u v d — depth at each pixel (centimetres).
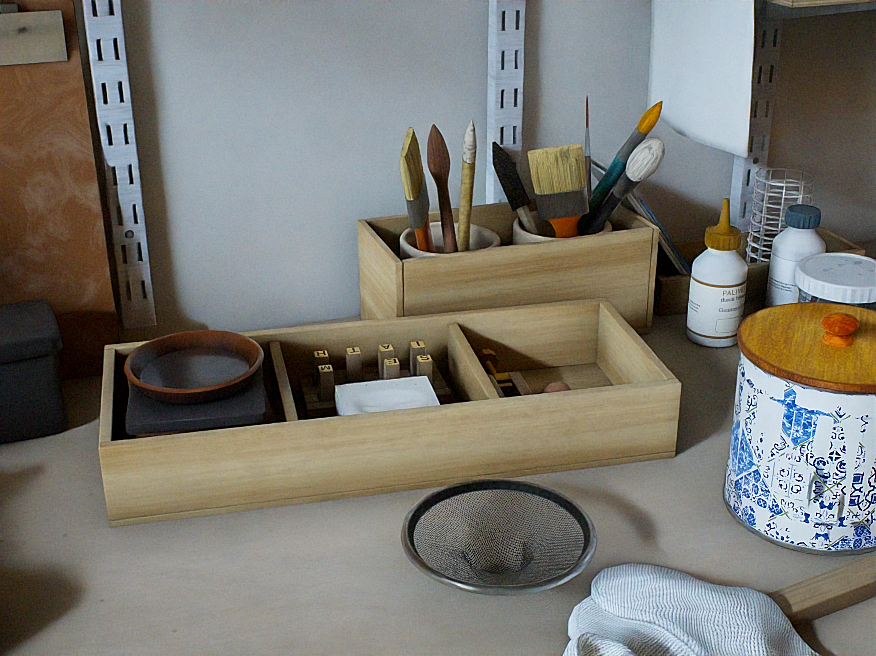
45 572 71.6
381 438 77.5
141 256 96.2
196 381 79.4
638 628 64.0
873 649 65.2
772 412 71.3
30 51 86.7
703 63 91.5
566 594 69.6
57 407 85.5
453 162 103.3
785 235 102.0
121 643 65.8
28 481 80.8
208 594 69.7
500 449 79.9
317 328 89.0
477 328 91.9
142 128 93.1
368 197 101.9
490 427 79.0
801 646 64.1
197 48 92.1
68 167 90.0
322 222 101.3
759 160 112.1
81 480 80.9
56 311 92.4
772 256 103.0
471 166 87.3
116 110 90.3
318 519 76.6
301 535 75.0
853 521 72.0
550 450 80.8
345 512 77.3
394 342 90.8
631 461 82.7
